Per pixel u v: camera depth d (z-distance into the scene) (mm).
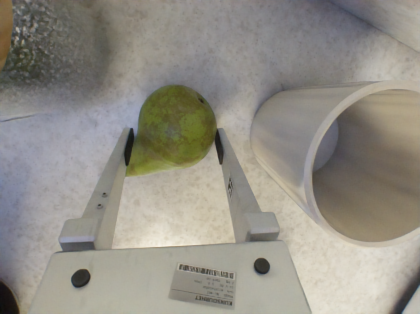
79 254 98
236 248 106
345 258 268
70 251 99
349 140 216
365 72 230
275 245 108
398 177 160
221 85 222
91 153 223
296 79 226
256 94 226
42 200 228
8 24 91
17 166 220
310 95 154
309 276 268
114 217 142
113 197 140
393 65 231
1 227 229
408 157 157
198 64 217
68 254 97
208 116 179
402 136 159
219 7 209
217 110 226
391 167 169
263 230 117
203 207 242
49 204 229
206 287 92
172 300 88
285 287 94
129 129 191
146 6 204
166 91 176
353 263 270
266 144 180
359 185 186
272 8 213
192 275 95
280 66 223
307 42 221
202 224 246
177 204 239
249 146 234
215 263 100
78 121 217
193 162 186
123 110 219
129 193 233
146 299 87
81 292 87
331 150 235
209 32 212
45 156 220
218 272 97
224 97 224
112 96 216
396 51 229
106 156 225
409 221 138
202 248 104
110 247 132
